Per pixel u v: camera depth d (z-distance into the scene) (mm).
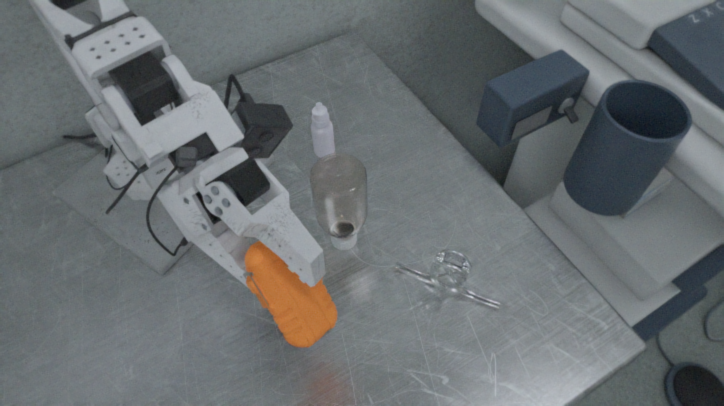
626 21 542
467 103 1059
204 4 600
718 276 1349
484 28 907
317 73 679
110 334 473
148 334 472
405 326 470
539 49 627
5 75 537
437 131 611
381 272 503
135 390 442
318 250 321
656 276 783
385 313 478
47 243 534
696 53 512
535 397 429
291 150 600
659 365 1216
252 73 684
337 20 723
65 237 538
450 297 485
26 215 557
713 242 814
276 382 443
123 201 549
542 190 1049
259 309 484
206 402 435
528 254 510
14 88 552
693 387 1144
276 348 461
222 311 484
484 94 570
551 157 977
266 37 682
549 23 634
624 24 546
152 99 309
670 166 527
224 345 464
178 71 313
